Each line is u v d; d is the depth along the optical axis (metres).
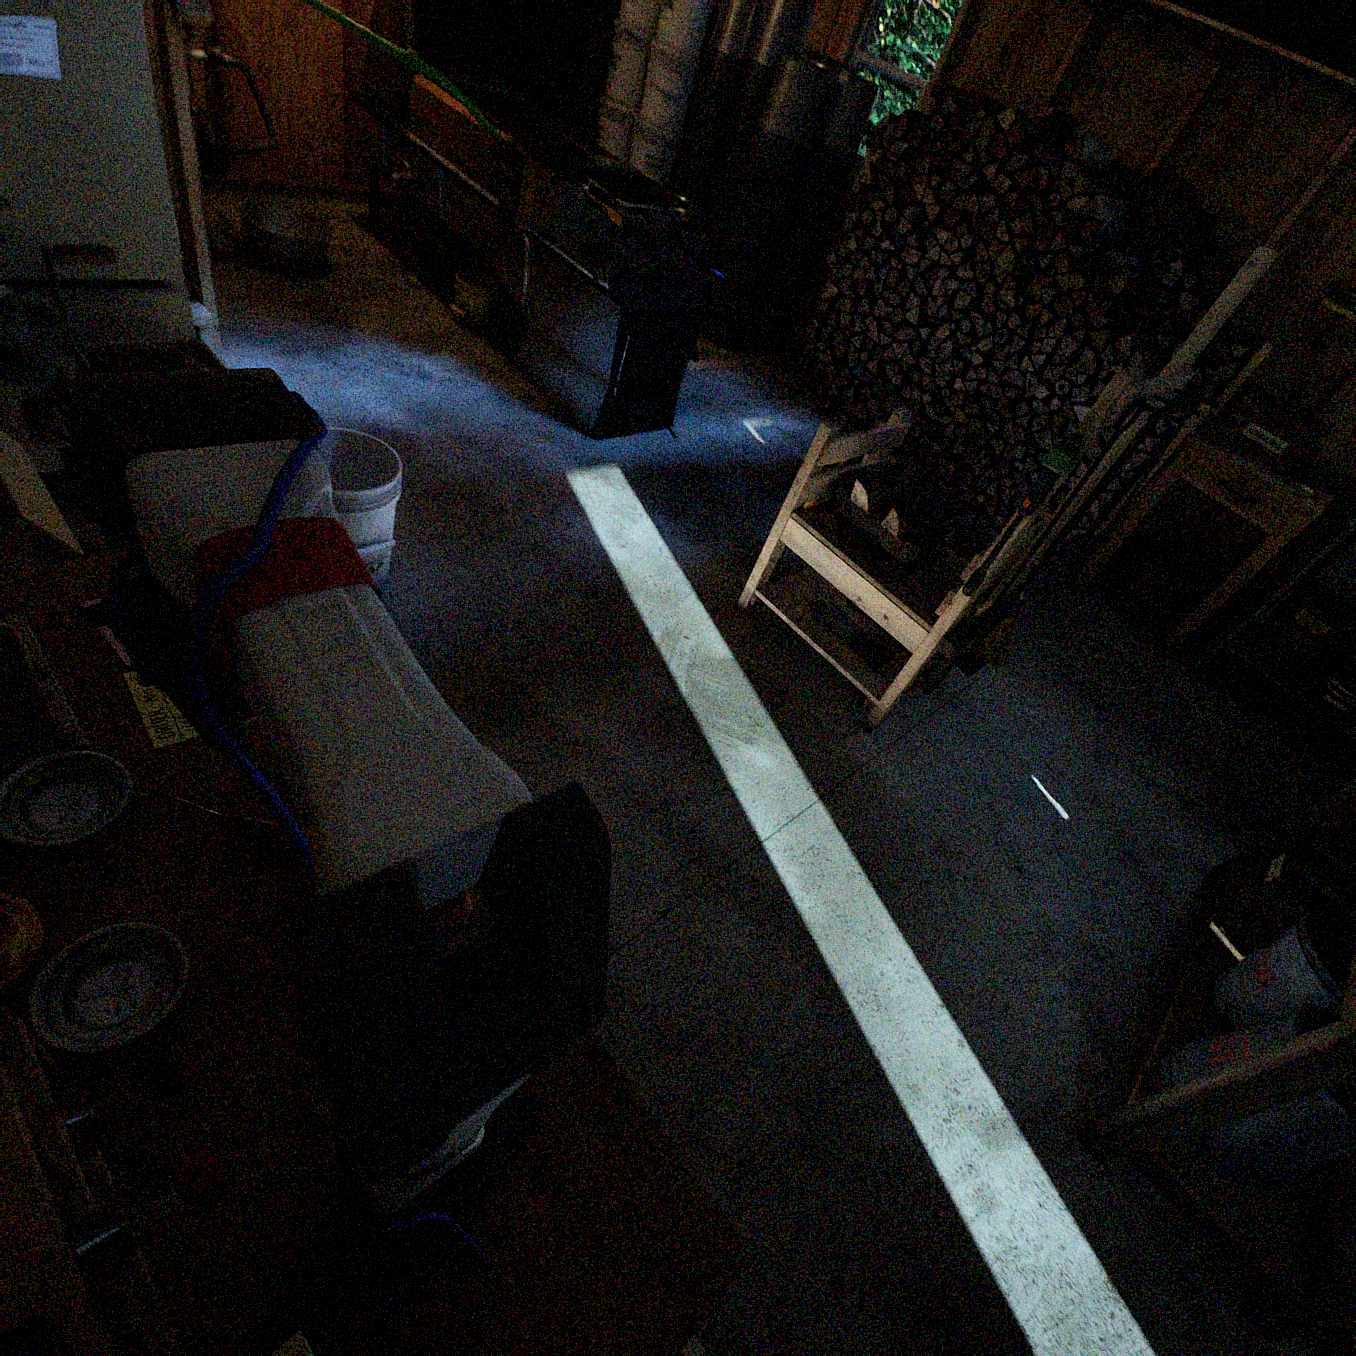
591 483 2.894
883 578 2.221
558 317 3.060
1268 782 2.943
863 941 1.859
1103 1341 1.415
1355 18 2.505
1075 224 2.975
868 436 2.281
